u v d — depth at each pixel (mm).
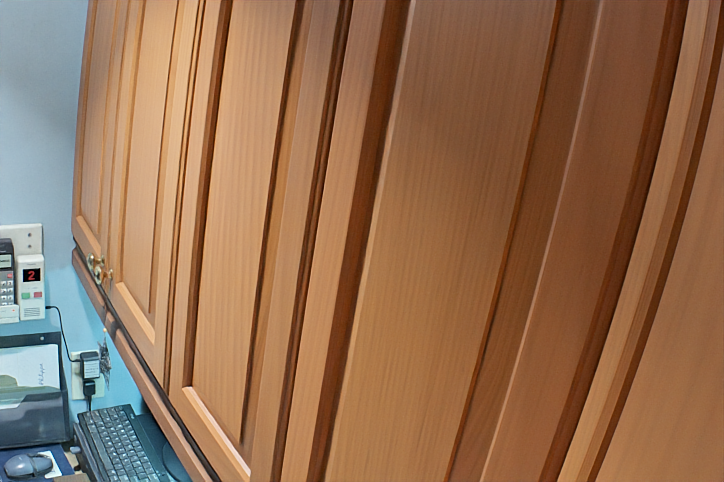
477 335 457
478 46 440
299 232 635
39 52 1294
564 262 393
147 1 973
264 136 684
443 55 468
